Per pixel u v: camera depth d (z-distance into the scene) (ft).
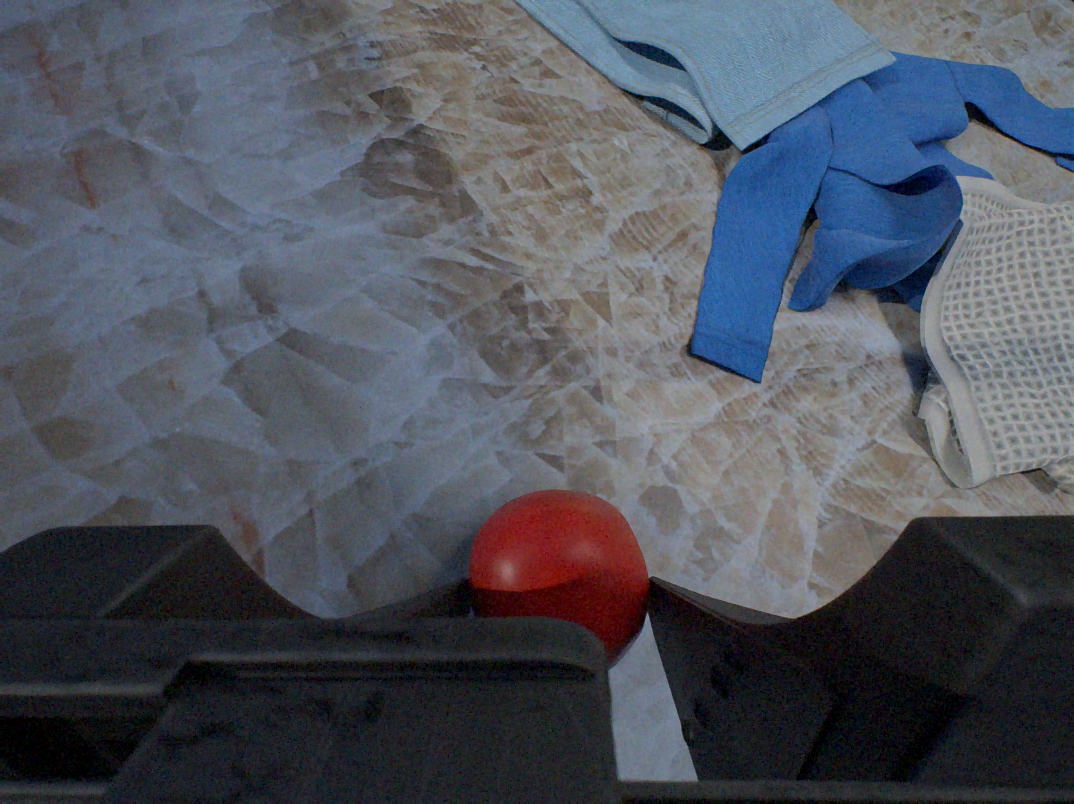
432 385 0.619
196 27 0.757
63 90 0.690
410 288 0.659
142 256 0.625
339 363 0.613
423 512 0.568
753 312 0.705
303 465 0.568
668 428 0.641
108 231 0.630
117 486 0.536
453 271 0.676
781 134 0.736
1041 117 0.941
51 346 0.575
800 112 0.789
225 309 0.616
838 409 0.683
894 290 0.765
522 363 0.644
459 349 0.639
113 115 0.687
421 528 0.562
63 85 0.692
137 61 0.722
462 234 0.697
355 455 0.579
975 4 1.050
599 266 0.709
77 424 0.551
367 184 0.704
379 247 0.673
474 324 0.654
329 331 0.625
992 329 0.682
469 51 0.815
